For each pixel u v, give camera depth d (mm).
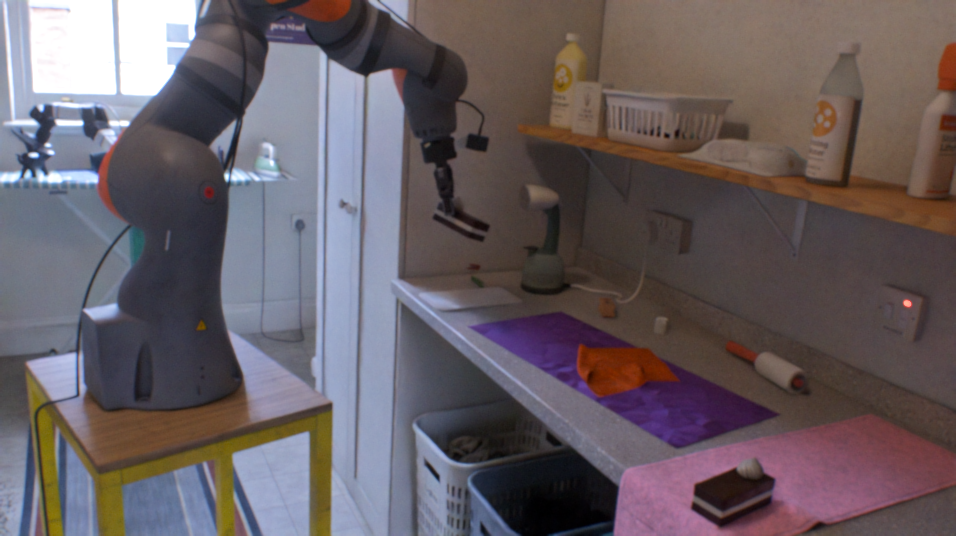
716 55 1833
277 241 4107
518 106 2172
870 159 1480
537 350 1676
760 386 1561
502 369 1566
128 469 1134
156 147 1223
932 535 1072
